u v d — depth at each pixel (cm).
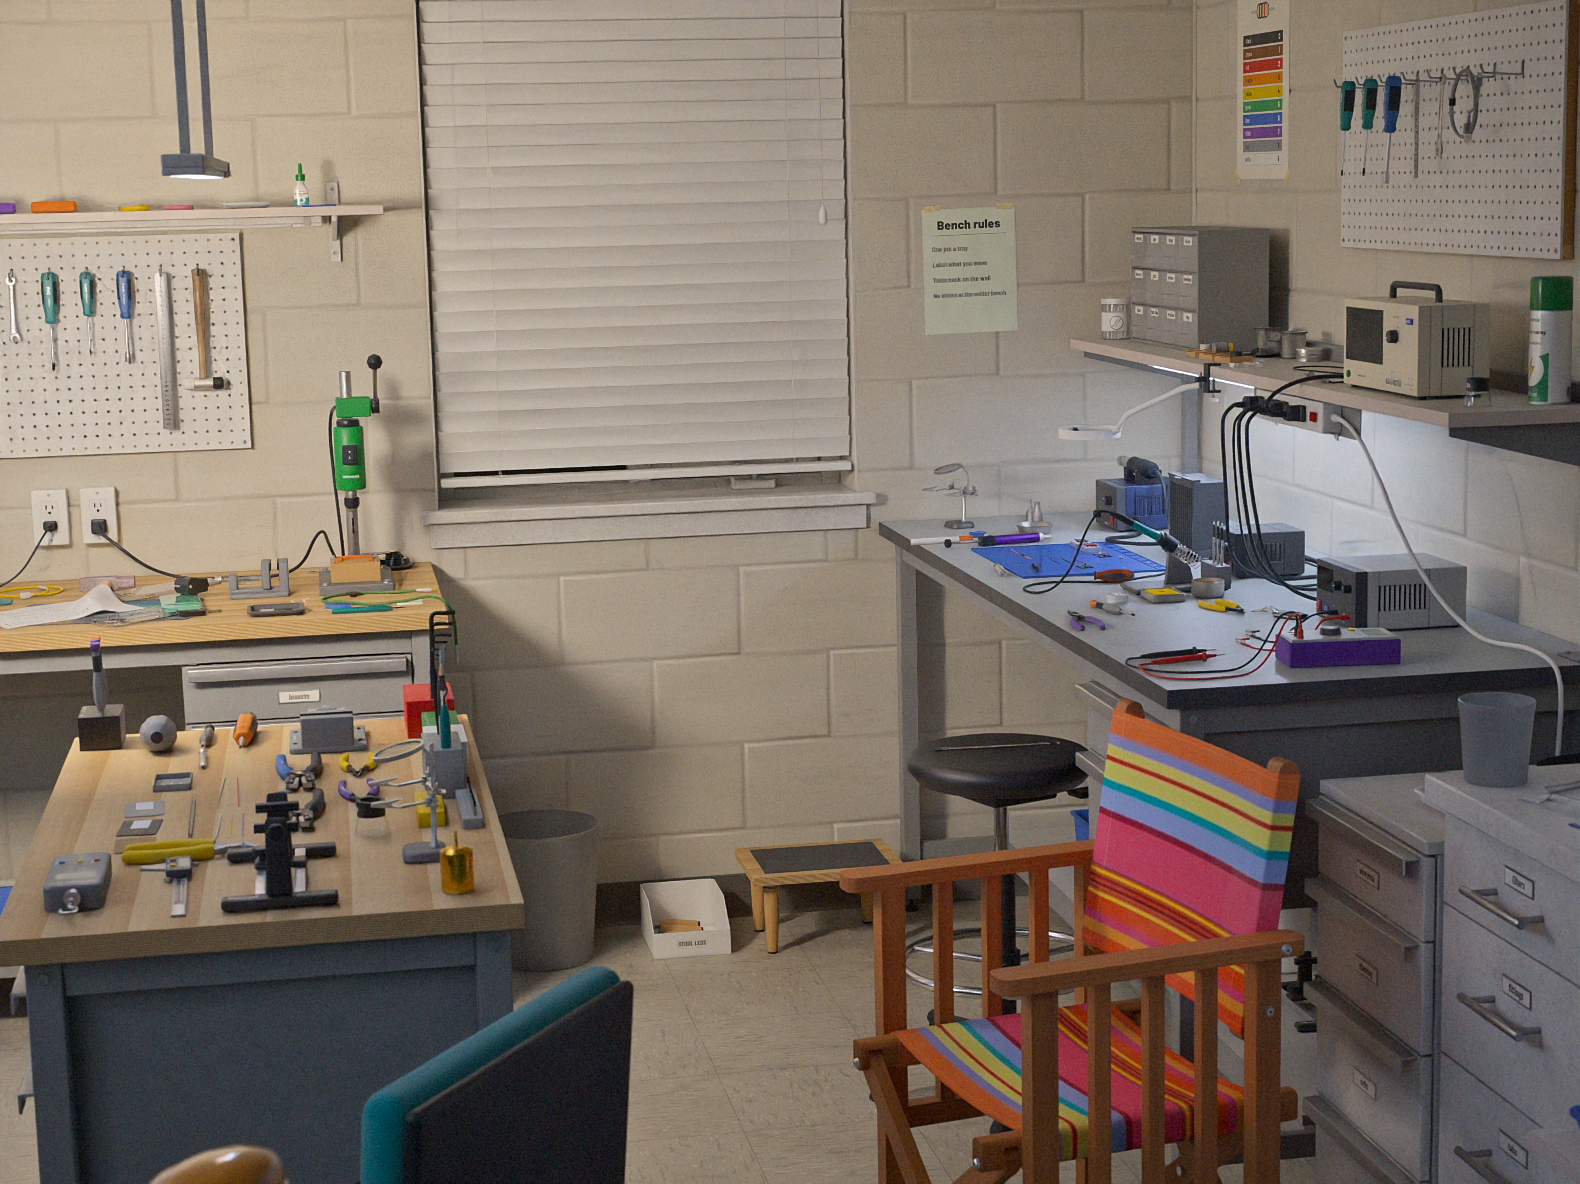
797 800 587.4
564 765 576.5
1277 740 398.6
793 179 569.1
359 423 523.7
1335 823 374.6
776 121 564.9
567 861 547.2
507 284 561.1
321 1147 295.3
